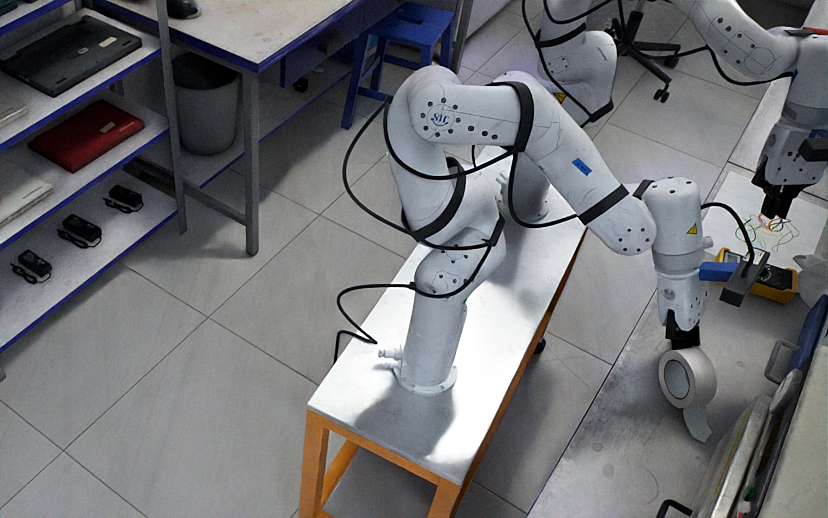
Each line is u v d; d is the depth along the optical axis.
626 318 2.434
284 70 2.217
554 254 1.699
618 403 1.254
